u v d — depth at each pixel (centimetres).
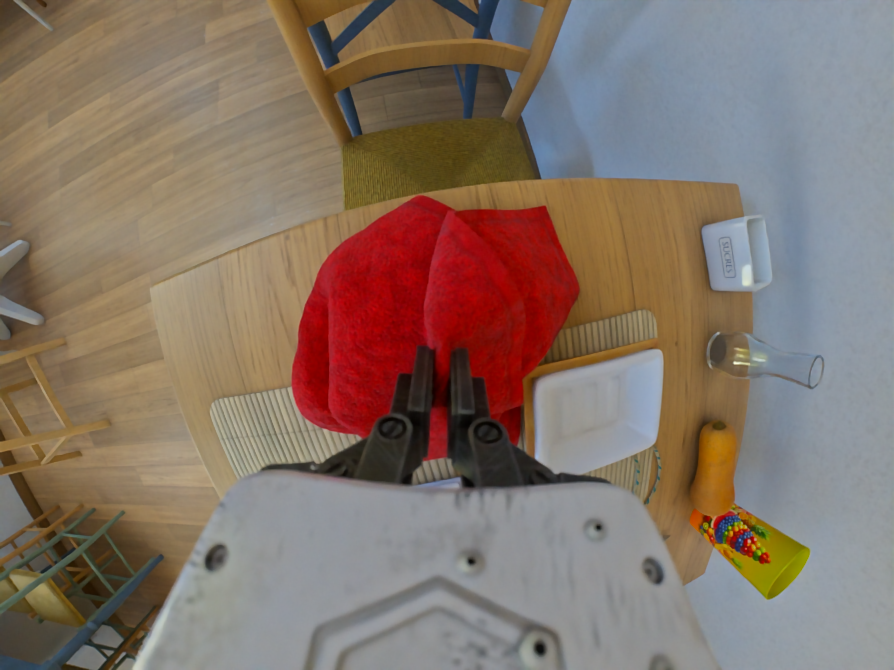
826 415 18.1
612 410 20.1
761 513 25.5
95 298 81.7
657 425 18.1
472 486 8.7
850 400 15.7
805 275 19.3
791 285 21.1
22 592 44.7
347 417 16.6
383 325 15.8
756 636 22.6
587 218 21.0
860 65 9.8
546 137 73.2
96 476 91.6
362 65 28.9
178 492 96.3
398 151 46.2
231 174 82.8
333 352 16.3
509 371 16.2
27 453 85.7
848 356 15.8
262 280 19.8
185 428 93.0
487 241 16.7
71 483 90.7
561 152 68.7
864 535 13.4
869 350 14.0
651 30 26.6
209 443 21.0
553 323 17.7
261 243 19.4
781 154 18.4
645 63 30.7
